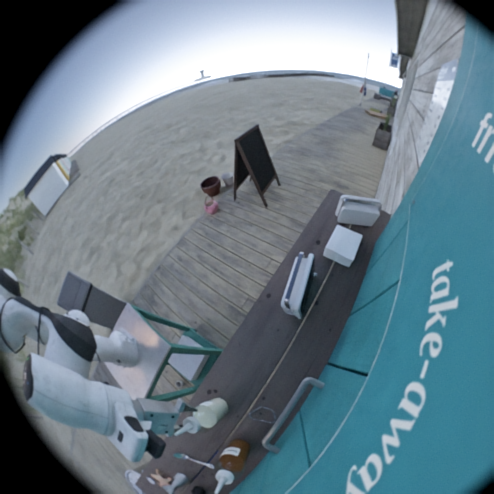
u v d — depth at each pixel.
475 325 0.061
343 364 0.292
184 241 1.908
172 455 0.242
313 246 0.632
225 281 1.642
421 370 0.091
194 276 1.674
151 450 0.094
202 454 0.267
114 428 0.080
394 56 6.150
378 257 0.465
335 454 0.099
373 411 0.110
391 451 0.055
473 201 0.096
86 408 0.062
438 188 0.183
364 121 4.310
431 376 0.076
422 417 0.058
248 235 1.918
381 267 0.388
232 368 0.428
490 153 0.066
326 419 0.191
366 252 0.615
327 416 0.196
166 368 1.187
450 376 0.060
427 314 0.123
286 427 0.337
